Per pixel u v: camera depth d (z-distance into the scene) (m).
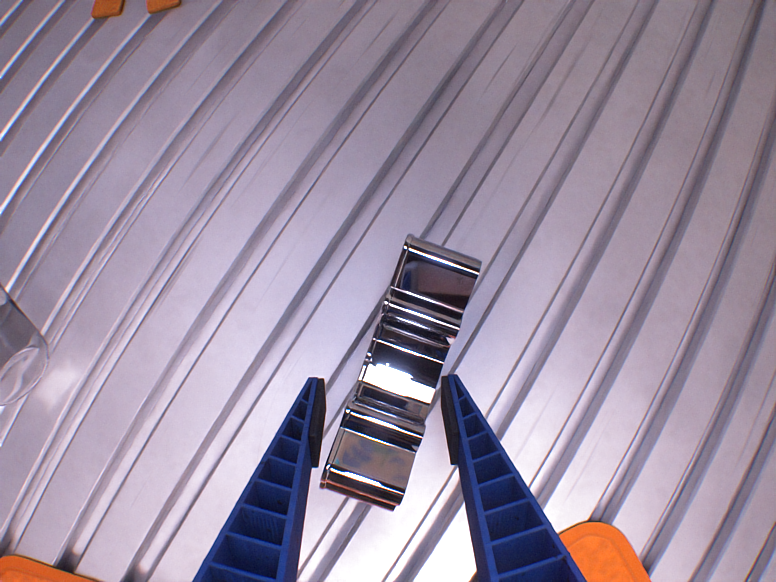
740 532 0.235
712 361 0.250
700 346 0.252
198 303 0.249
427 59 0.275
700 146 0.284
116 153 0.262
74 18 0.278
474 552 0.133
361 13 0.293
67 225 0.255
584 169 0.266
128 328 0.258
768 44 0.287
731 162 0.270
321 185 0.261
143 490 0.233
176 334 0.247
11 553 0.235
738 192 0.267
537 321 0.252
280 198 0.261
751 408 0.246
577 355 0.249
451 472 0.239
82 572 0.224
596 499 0.237
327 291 0.252
